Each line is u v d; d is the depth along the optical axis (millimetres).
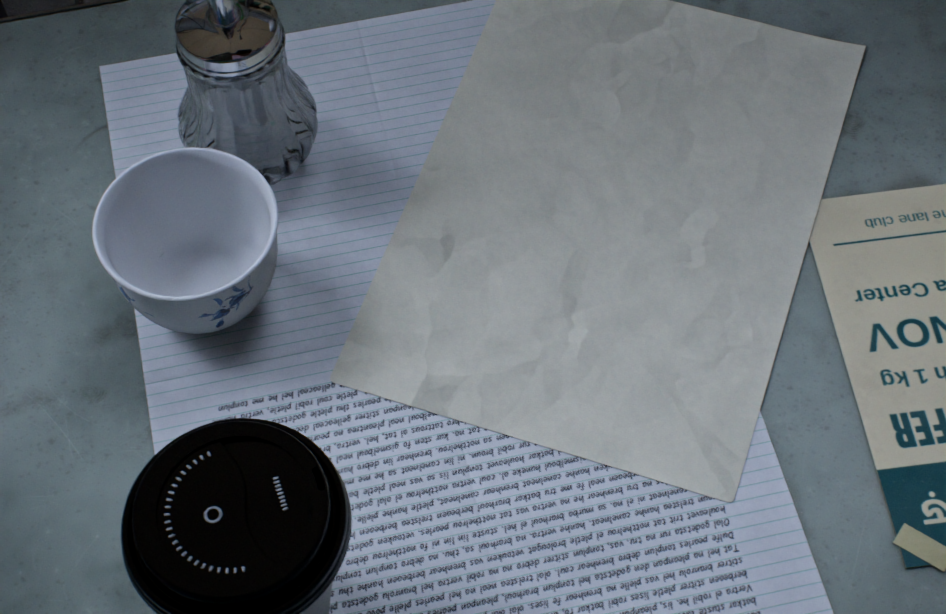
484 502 796
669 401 823
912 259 865
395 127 913
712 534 787
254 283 802
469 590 773
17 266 869
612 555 782
